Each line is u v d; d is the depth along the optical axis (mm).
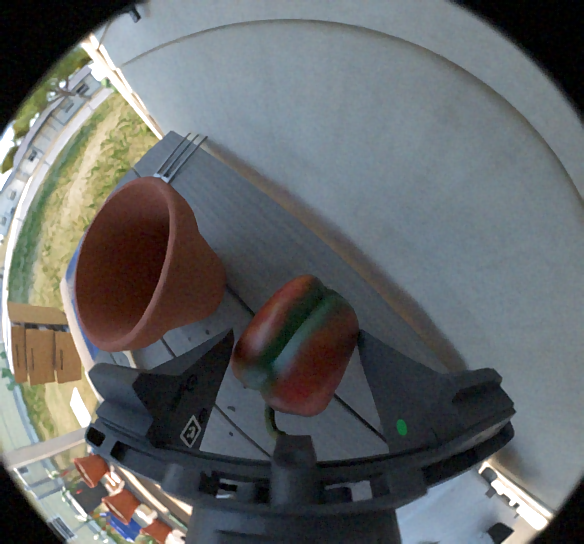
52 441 383
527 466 155
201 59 103
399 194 133
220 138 292
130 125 1525
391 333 237
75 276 124
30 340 515
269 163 261
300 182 249
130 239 181
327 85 88
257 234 264
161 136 593
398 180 123
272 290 254
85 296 132
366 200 170
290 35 55
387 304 240
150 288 229
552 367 74
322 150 155
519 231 67
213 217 273
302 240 258
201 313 211
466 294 146
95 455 583
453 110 51
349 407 246
